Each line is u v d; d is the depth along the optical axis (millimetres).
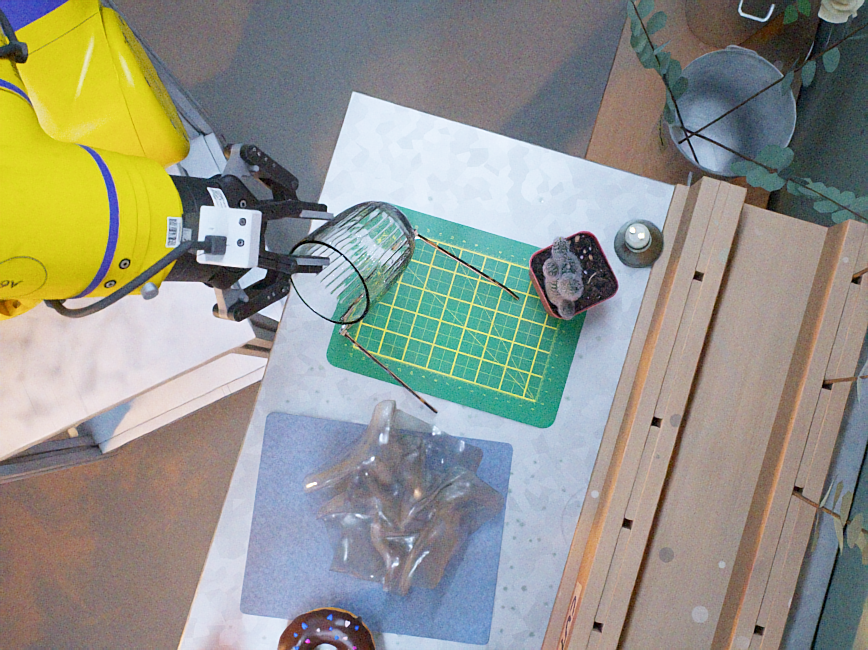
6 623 1960
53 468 1666
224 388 1848
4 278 624
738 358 1082
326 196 1102
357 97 1109
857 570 1052
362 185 1103
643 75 1741
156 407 1835
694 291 1028
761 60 1433
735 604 1028
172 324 1205
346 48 2028
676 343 1025
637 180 1103
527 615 1075
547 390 1087
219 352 1203
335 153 1105
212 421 1984
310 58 2027
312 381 1090
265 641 1074
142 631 1959
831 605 1087
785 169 1308
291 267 833
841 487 901
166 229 696
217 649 1073
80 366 1202
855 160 1426
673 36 1745
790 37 1745
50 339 1204
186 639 1074
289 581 1073
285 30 2030
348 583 1073
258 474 1080
